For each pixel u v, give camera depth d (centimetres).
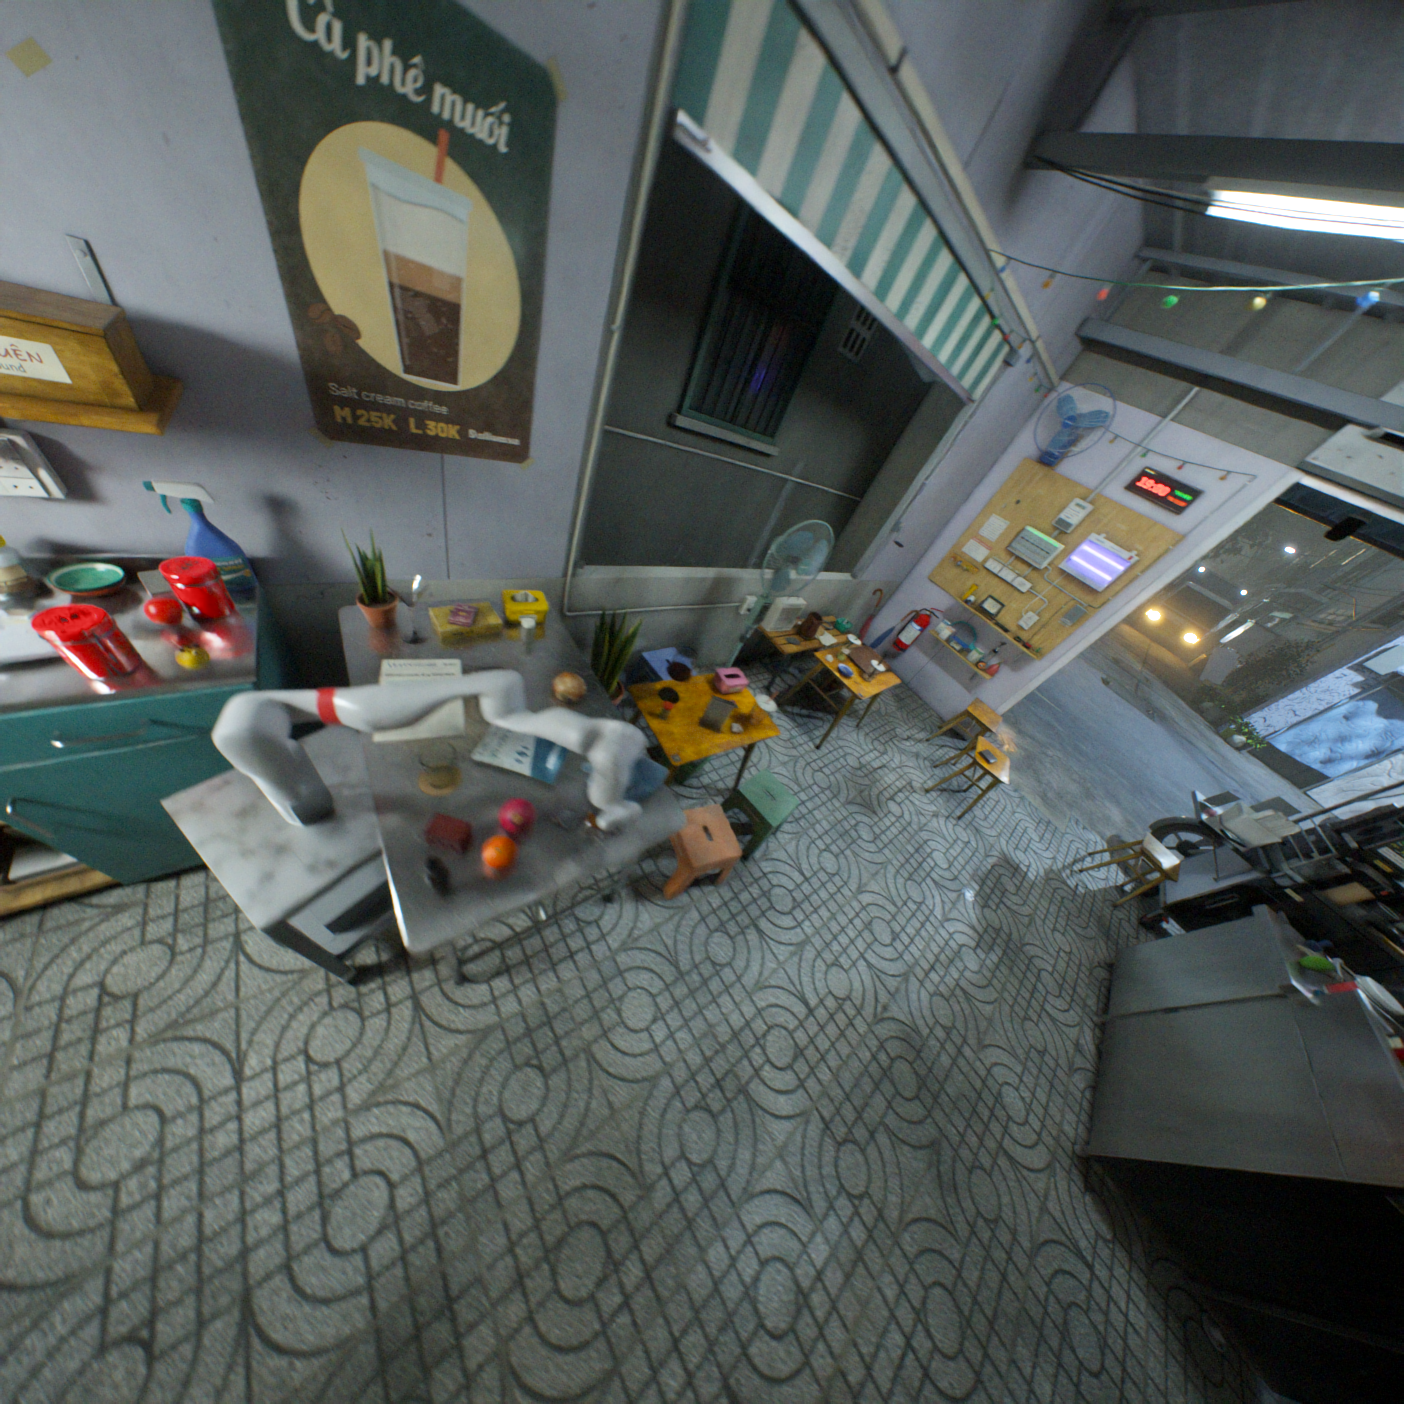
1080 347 238.0
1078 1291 114.1
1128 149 112.3
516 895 77.6
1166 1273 124.5
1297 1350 98.9
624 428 214.4
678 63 77.7
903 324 158.8
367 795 88.8
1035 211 147.9
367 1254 79.1
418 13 58.5
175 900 106.0
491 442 112.6
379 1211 83.6
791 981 154.4
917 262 140.1
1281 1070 117.6
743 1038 134.9
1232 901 217.7
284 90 57.4
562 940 137.1
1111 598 255.6
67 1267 65.6
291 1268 74.5
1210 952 171.7
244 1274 72.0
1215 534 215.6
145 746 78.6
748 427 255.2
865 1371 90.3
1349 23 91.1
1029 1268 114.5
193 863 107.3
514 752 95.8
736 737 169.0
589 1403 75.5
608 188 85.9
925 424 326.4
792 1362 87.9
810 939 169.7
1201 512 218.1
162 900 104.9
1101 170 118.3
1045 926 224.4
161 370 70.8
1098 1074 169.6
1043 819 306.5
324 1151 86.6
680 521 286.0
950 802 276.3
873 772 268.0
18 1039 80.2
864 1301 98.9
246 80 55.2
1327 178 89.4
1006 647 312.1
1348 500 179.6
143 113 52.8
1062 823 313.0
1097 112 129.9
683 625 233.4
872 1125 128.7
